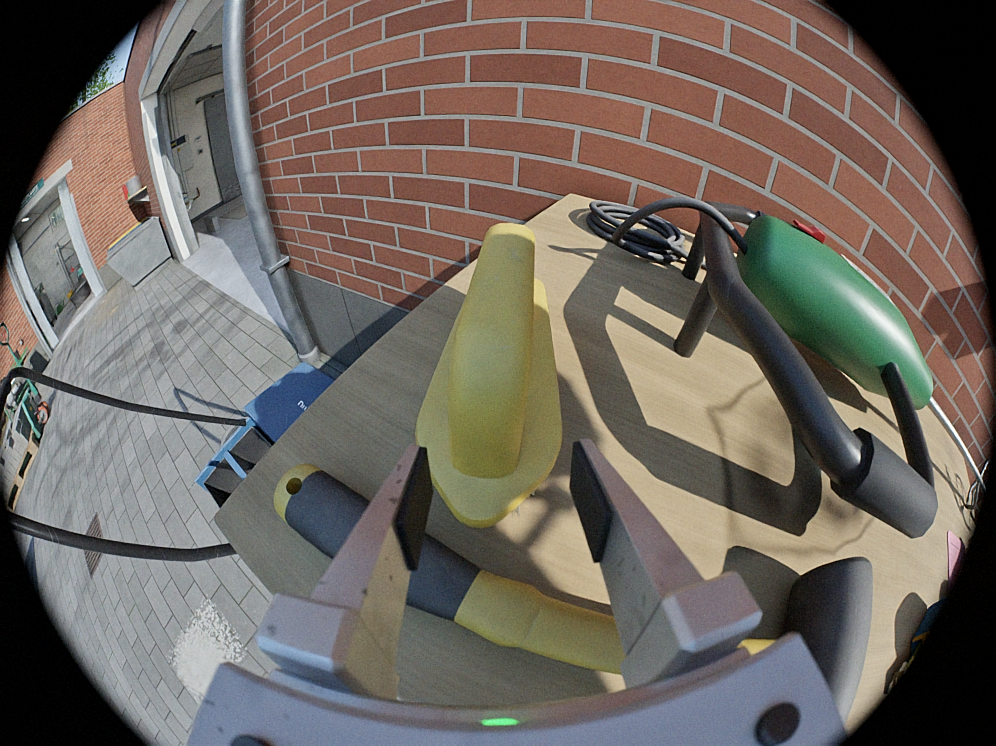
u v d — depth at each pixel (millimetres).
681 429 183
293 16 316
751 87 205
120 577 512
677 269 321
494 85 391
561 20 261
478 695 91
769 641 70
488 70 372
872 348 134
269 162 740
